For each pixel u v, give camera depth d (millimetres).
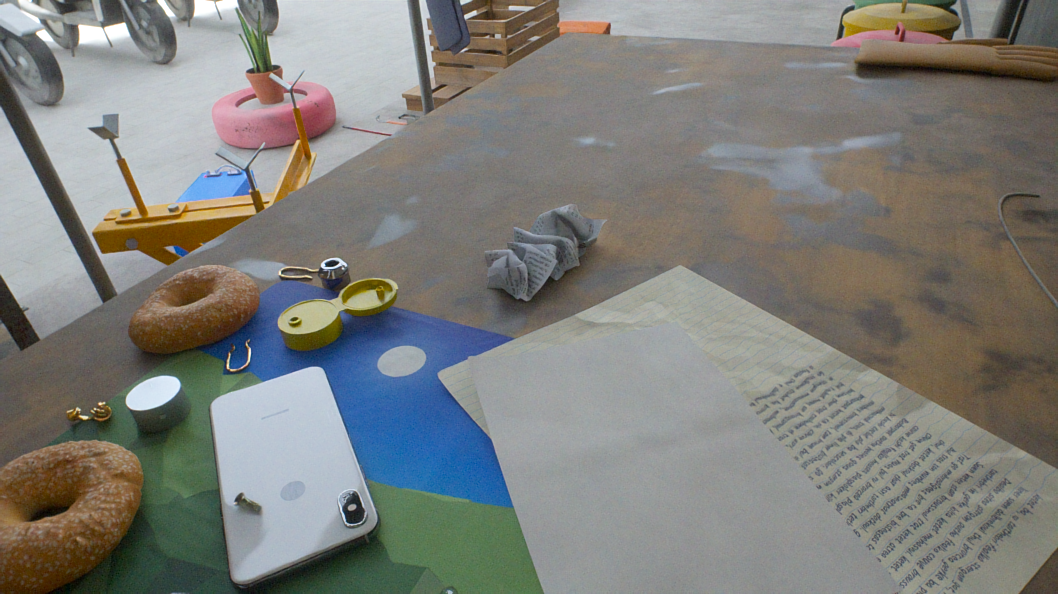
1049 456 340
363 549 314
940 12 2075
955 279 475
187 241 1391
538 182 652
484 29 3130
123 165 1331
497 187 648
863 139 695
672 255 524
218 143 3158
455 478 347
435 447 365
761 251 521
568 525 317
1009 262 489
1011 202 564
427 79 2114
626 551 304
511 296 489
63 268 2231
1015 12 1371
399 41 4685
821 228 546
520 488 337
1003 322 431
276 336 460
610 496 329
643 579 292
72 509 316
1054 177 598
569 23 4388
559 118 801
